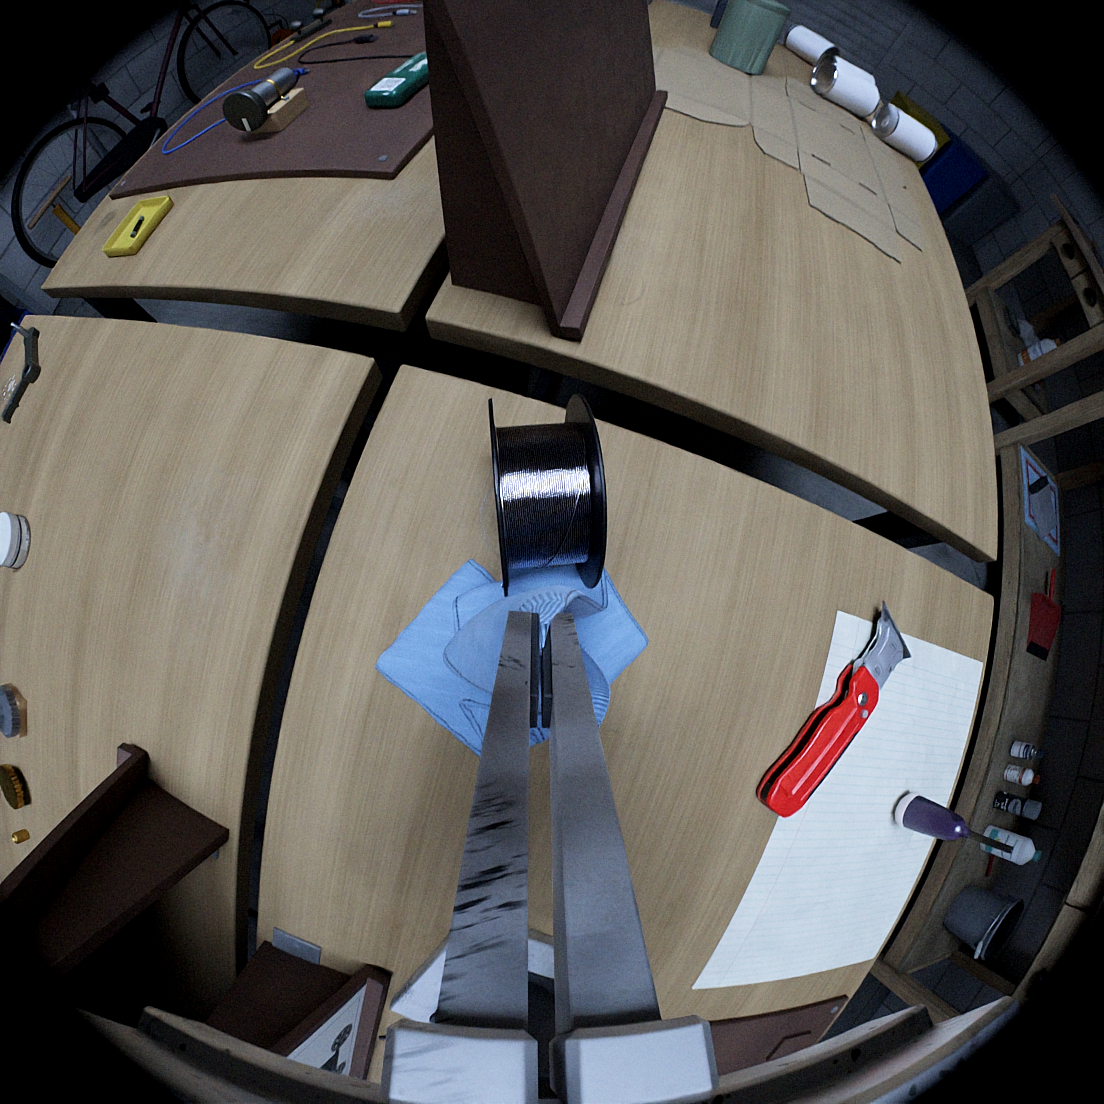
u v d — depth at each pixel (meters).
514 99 0.134
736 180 0.340
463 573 0.253
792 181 0.354
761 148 0.356
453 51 0.094
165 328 0.263
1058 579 1.009
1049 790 0.815
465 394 0.278
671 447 0.287
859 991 0.961
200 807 0.222
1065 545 1.041
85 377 0.248
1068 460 1.075
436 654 0.248
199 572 0.245
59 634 0.220
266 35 0.897
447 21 0.080
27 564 0.221
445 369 1.115
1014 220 1.188
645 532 0.277
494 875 0.053
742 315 0.310
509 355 0.310
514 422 0.278
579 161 0.220
